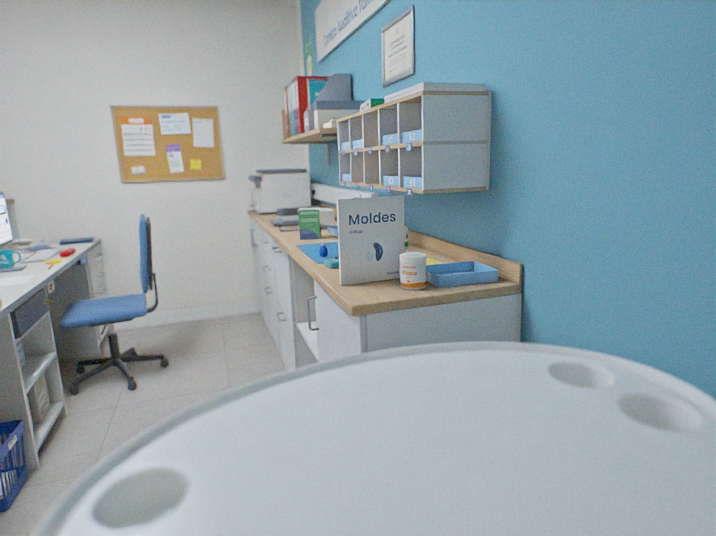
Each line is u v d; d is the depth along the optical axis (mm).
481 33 1442
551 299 1260
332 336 1536
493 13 1377
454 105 1389
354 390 758
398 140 1548
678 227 903
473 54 1493
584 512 486
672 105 892
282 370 2963
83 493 543
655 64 916
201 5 3565
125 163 3594
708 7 815
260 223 3033
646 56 932
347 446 610
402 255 1341
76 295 3205
